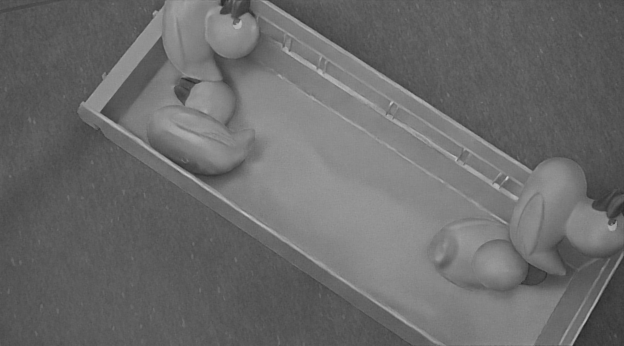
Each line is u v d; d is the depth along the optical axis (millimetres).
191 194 914
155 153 823
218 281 897
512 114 966
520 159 953
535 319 904
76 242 899
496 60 982
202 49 890
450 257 861
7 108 933
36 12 964
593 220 774
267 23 897
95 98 888
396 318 799
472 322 899
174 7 870
